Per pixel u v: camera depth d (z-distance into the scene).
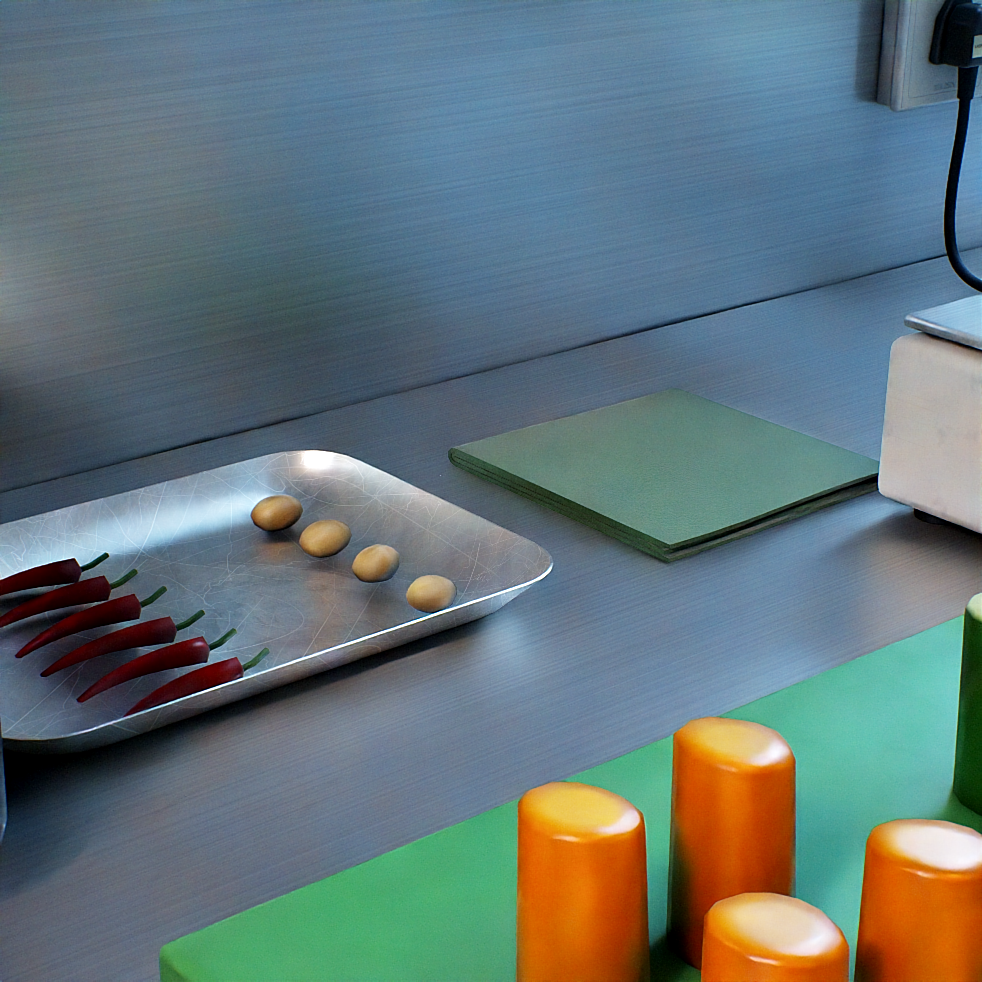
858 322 1.271
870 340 1.240
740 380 1.168
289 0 1.020
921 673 0.799
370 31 1.056
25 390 0.990
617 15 1.160
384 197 1.093
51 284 0.982
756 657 0.854
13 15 0.929
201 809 0.735
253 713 0.801
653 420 1.081
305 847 0.714
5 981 0.640
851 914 0.648
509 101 1.129
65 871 0.697
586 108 1.166
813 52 1.272
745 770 0.589
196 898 0.684
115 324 1.011
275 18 1.018
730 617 0.888
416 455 1.052
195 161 1.013
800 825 0.695
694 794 0.599
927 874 0.541
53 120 0.957
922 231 1.391
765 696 0.780
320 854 0.710
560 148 1.162
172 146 1.002
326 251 1.079
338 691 0.819
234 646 0.850
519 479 1.004
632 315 1.238
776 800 0.595
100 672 0.826
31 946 0.657
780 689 0.829
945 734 0.755
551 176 1.164
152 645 0.849
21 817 0.728
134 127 0.986
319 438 1.071
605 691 0.824
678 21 1.192
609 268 1.214
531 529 0.969
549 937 0.567
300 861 0.706
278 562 0.926
